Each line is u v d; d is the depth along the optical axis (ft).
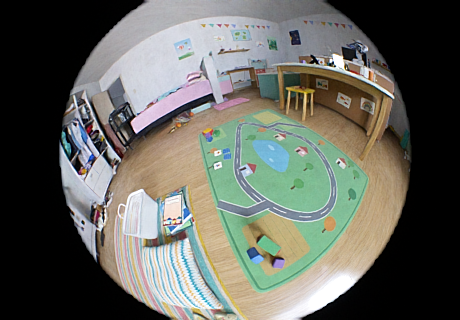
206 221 1.408
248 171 1.976
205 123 4.244
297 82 4.212
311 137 2.244
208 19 3.271
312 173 1.567
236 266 0.811
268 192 1.570
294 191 1.450
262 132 2.819
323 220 0.933
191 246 1.072
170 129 5.132
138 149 4.736
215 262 0.880
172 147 3.443
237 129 3.216
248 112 4.117
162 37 3.027
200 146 2.989
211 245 1.097
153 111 4.739
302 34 3.724
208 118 4.623
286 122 2.976
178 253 0.800
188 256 0.822
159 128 6.311
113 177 3.307
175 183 2.132
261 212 1.357
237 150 2.488
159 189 2.072
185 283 0.415
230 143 2.753
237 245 1.052
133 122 4.321
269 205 1.407
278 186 1.600
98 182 1.811
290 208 1.274
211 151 2.682
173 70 5.714
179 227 1.267
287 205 1.323
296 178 1.606
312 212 1.100
